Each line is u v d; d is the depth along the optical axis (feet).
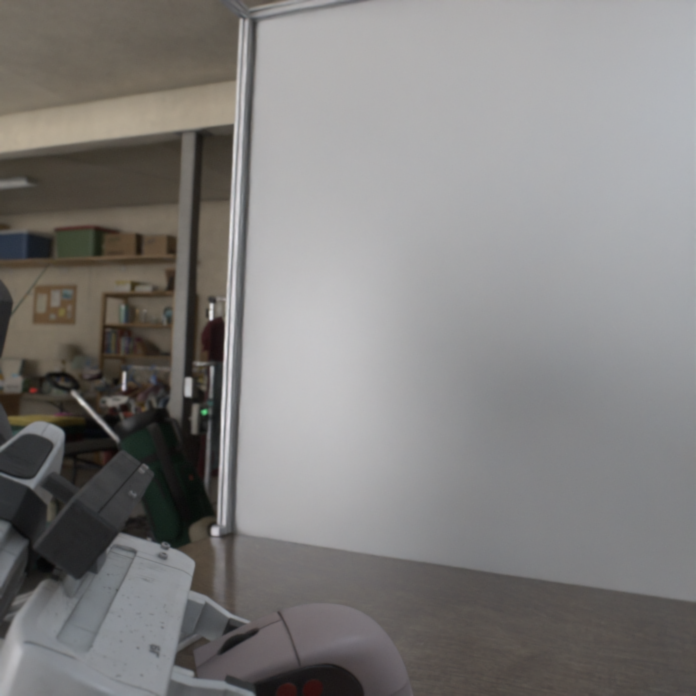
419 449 3.775
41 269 25.069
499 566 3.581
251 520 4.170
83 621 1.068
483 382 3.652
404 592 3.231
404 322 3.837
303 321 4.083
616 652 2.603
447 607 3.047
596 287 3.446
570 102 3.528
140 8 9.990
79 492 1.028
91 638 1.029
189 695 1.045
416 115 3.855
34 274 25.193
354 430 3.929
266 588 3.210
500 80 3.675
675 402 3.284
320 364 4.029
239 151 4.227
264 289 4.195
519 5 3.649
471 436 3.666
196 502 9.467
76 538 0.992
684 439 3.262
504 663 2.478
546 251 3.549
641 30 3.403
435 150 3.804
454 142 3.763
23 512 1.138
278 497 4.104
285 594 3.138
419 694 2.219
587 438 3.436
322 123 4.084
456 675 2.367
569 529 3.452
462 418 3.688
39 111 14.367
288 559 3.700
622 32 3.439
